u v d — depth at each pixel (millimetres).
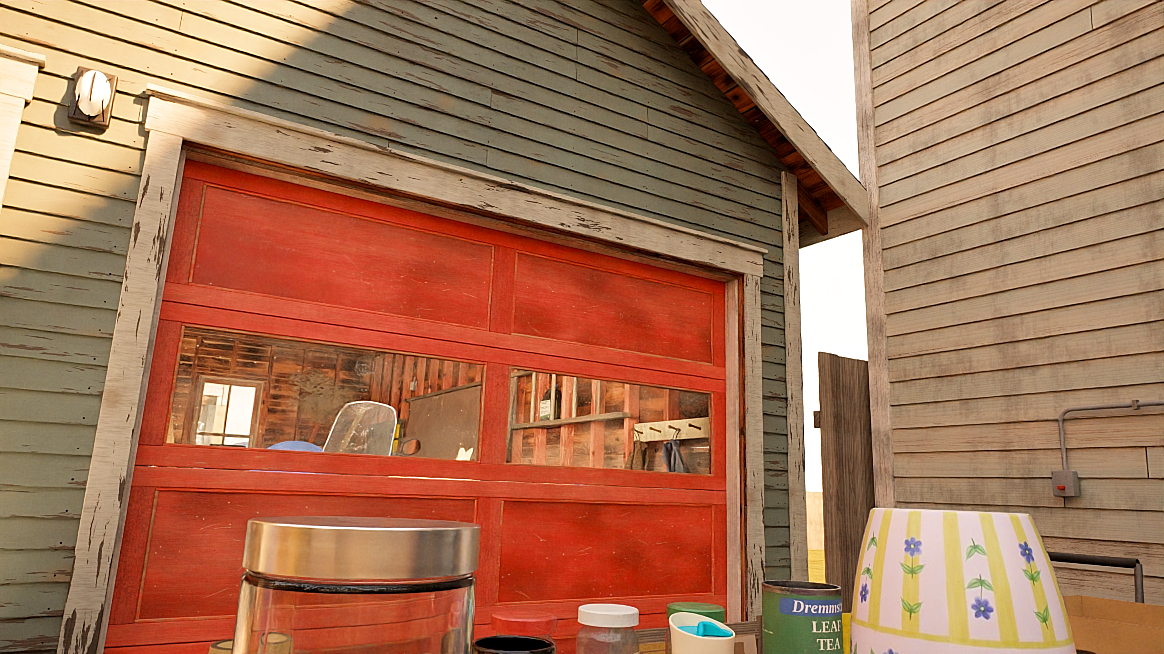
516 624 811
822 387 3748
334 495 2671
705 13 3585
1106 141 3063
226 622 2424
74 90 2324
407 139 2924
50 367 2204
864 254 3974
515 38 3276
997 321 3339
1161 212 2859
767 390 3715
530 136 3228
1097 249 3034
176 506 2416
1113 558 2319
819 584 1080
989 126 3509
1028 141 3338
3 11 2295
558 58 3392
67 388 2211
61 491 2167
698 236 3606
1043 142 3278
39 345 2196
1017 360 3232
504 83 3209
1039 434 3113
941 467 3454
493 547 2946
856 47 4232
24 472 2127
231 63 2622
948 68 3731
